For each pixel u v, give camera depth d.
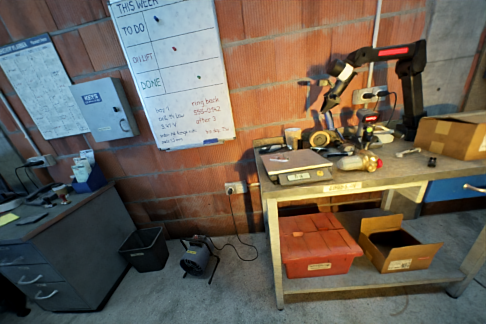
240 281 1.093
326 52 0.901
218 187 1.286
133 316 0.986
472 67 0.899
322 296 0.936
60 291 0.923
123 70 0.972
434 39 0.839
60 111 1.075
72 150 1.199
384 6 0.810
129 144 1.167
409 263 0.786
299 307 0.904
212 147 1.155
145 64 0.942
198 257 1.075
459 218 1.263
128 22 0.863
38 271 0.851
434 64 0.885
